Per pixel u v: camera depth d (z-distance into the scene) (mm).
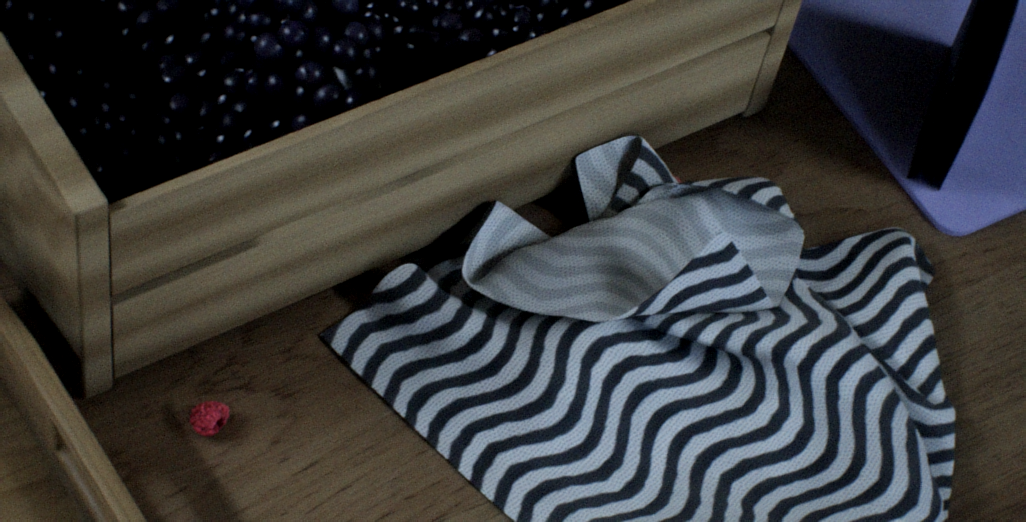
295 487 1039
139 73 1090
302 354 1084
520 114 1075
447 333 1085
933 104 1174
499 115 1065
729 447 1074
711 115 1189
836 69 1240
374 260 1104
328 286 1099
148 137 1068
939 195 1194
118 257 975
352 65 1056
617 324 1091
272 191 1004
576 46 1056
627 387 1081
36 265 1031
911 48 1258
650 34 1086
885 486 1054
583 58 1068
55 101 1077
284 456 1048
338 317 1100
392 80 1125
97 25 1108
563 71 1067
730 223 1141
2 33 1092
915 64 1251
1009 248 1184
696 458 1073
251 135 1083
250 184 989
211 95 1102
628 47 1084
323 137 993
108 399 1055
